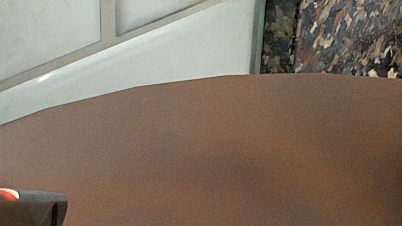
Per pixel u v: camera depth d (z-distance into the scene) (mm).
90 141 239
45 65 264
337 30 351
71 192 237
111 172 242
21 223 93
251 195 257
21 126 228
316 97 256
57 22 258
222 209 255
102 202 241
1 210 81
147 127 246
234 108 253
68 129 235
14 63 252
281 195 258
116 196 243
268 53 344
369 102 255
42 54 259
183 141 250
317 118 257
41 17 252
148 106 246
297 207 258
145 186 247
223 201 255
